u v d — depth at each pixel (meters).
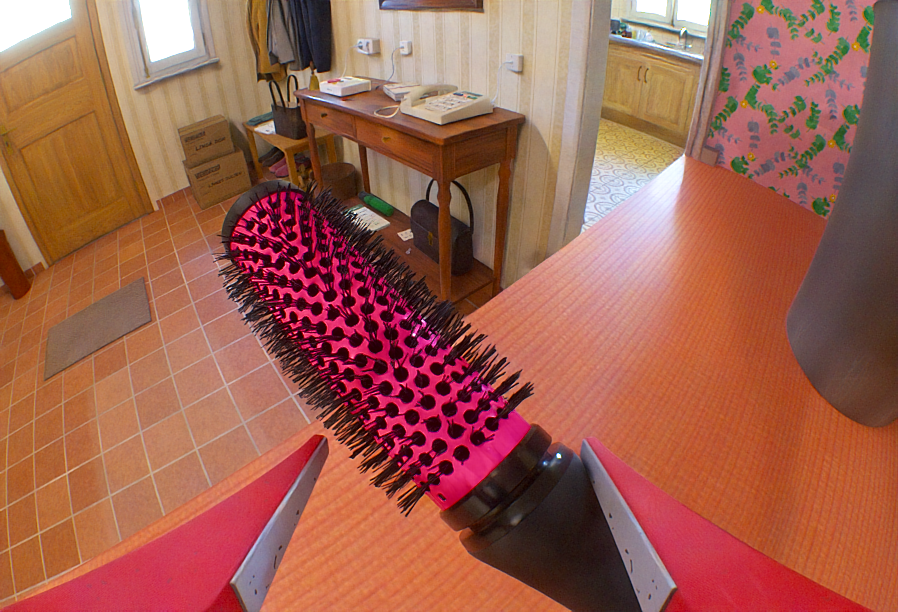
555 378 0.268
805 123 0.412
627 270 0.355
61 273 2.030
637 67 3.075
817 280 0.228
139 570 0.052
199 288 1.828
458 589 0.167
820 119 0.387
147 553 0.057
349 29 1.648
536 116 1.121
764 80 0.436
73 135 1.881
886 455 0.161
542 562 0.091
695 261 0.363
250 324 1.626
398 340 0.107
